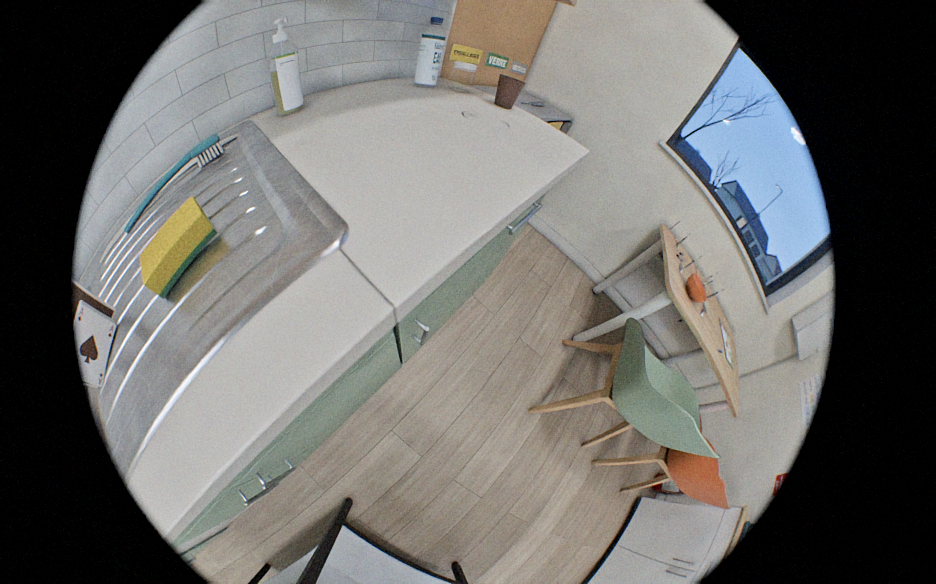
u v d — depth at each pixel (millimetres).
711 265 725
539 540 603
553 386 1059
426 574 350
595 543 566
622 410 514
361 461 707
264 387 96
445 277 196
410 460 760
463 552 546
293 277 131
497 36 506
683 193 689
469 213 201
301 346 115
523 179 260
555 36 568
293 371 107
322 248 146
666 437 367
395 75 453
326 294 135
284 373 104
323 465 649
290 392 100
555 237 1541
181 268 100
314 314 127
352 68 346
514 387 1017
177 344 78
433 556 515
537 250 1506
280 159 185
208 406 73
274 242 146
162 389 55
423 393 918
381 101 324
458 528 620
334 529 363
